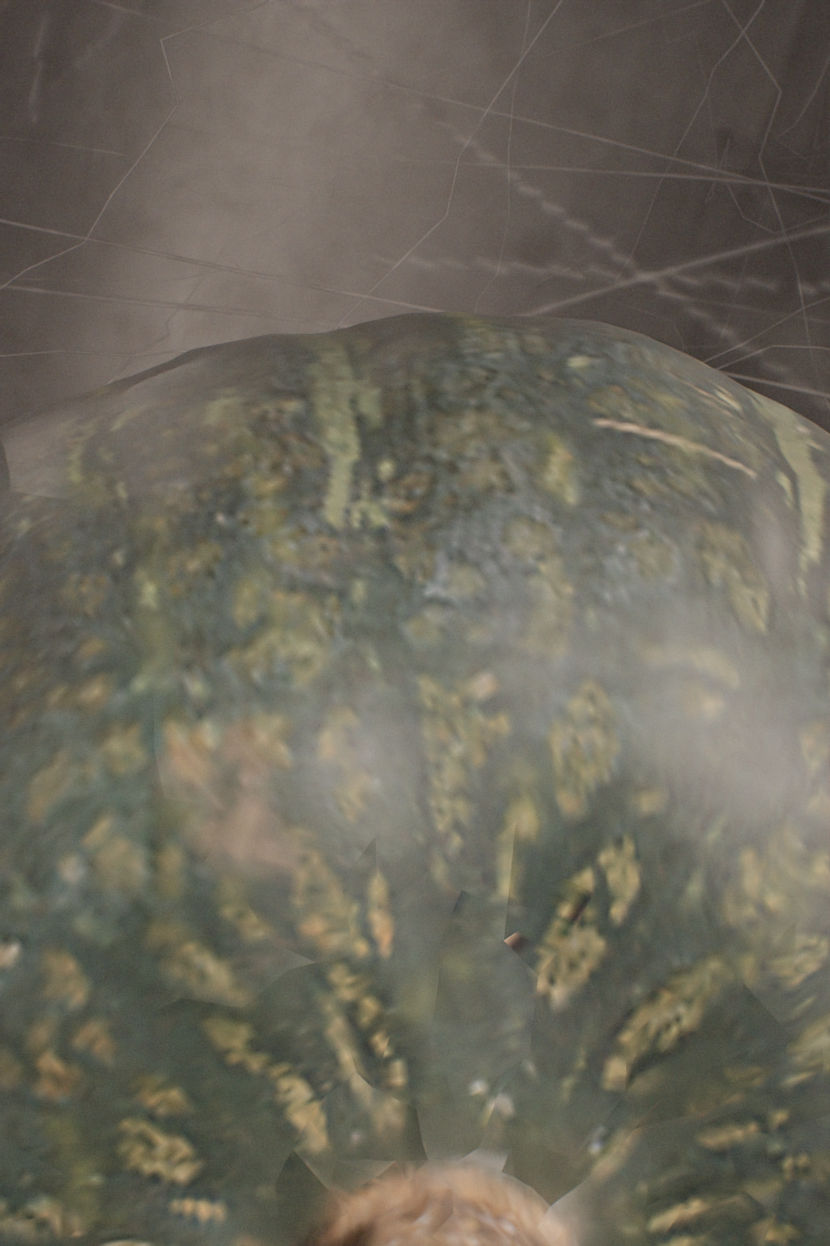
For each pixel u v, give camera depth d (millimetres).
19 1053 89
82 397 109
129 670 91
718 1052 92
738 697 92
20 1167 90
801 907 91
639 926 91
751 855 91
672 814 91
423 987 91
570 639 91
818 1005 92
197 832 88
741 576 94
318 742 89
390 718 90
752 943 91
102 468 99
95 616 92
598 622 92
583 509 94
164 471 97
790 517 99
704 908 91
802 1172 94
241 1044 90
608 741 90
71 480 99
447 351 102
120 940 89
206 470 97
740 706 92
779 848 91
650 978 91
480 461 96
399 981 91
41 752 90
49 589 94
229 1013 89
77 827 89
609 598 92
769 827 91
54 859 89
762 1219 94
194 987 89
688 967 91
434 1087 92
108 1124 90
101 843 89
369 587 92
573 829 90
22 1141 90
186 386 104
